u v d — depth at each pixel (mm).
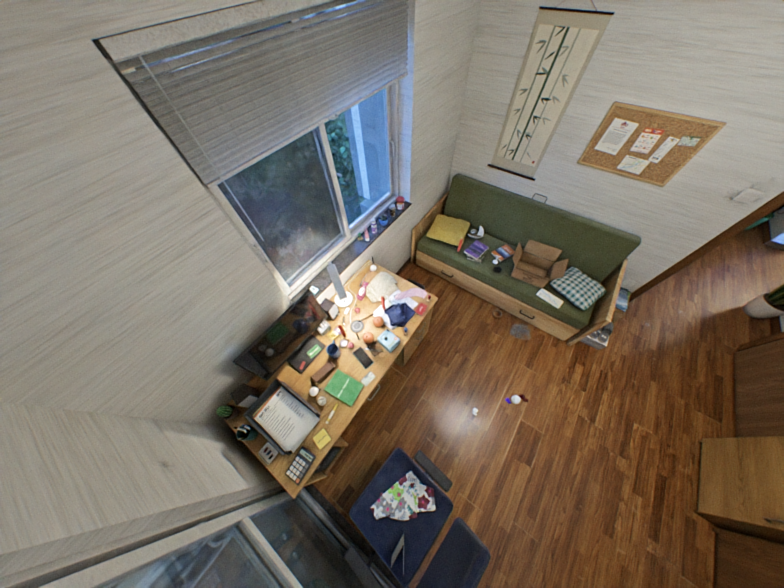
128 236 781
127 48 611
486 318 2605
